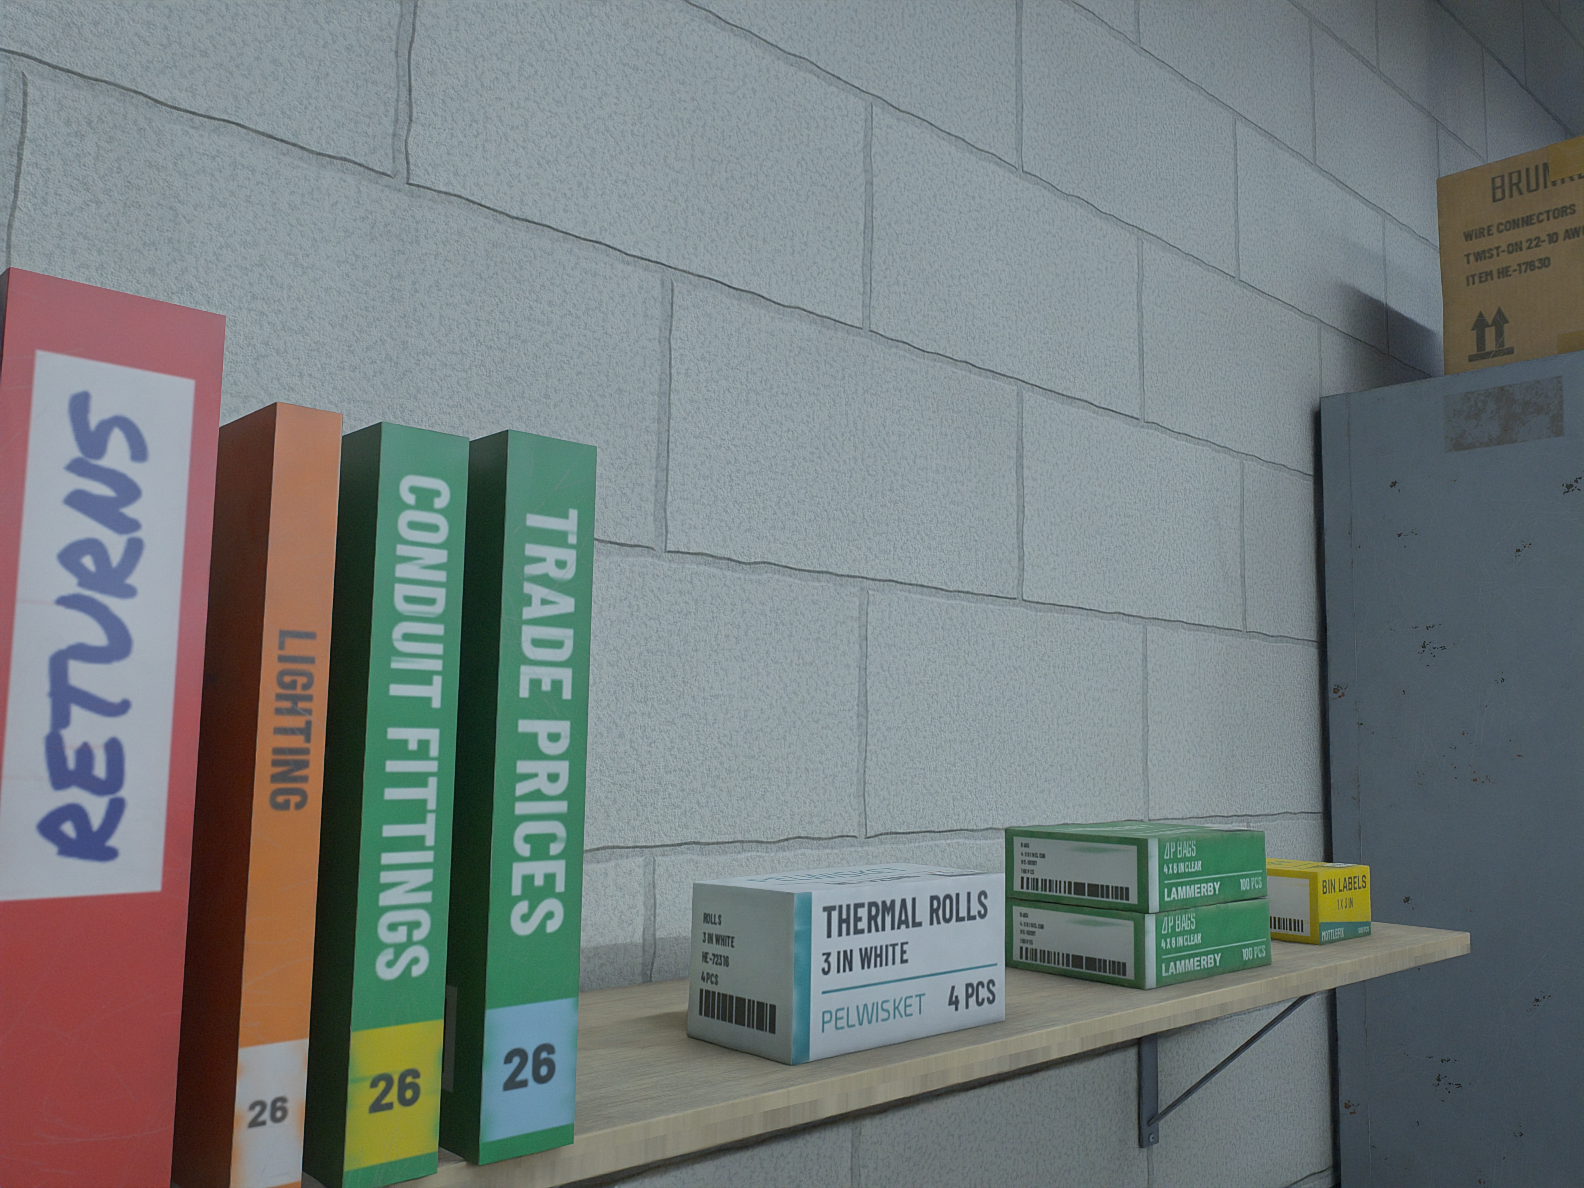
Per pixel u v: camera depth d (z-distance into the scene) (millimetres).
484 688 520
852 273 1063
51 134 663
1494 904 1416
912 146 1126
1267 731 1486
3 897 374
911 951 716
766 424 987
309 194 754
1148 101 1399
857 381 1059
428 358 799
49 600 387
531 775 519
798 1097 617
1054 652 1218
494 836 506
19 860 377
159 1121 398
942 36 1164
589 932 850
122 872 395
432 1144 483
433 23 816
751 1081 622
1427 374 1878
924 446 1111
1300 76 1657
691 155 954
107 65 683
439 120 815
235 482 484
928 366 1121
